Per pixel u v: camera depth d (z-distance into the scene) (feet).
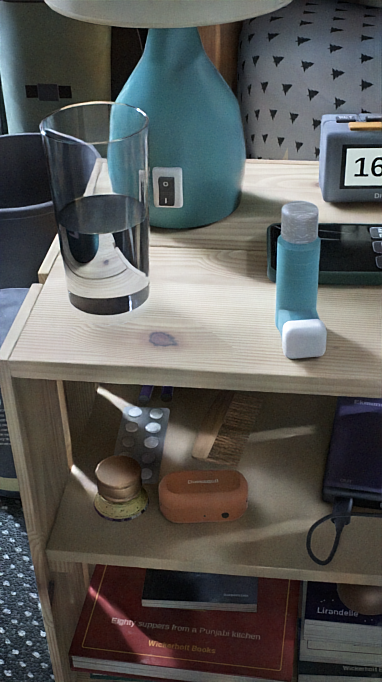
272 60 3.236
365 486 2.448
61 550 2.364
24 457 2.172
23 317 2.138
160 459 2.627
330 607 2.754
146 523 2.432
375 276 2.194
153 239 2.418
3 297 3.519
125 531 2.411
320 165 2.579
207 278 2.256
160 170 2.330
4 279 3.944
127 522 2.437
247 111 3.440
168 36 2.264
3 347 2.044
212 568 2.329
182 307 2.156
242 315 2.123
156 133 2.305
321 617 2.726
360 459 2.530
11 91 4.769
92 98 4.743
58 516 2.459
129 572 2.938
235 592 2.816
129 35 4.706
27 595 3.222
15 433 2.129
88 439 2.706
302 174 2.709
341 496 2.442
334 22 3.217
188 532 2.403
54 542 2.385
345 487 2.453
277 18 3.290
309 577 2.306
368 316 2.108
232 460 2.619
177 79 2.288
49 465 2.393
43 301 2.191
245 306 2.153
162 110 2.294
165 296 2.195
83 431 2.756
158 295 2.200
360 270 2.208
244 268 2.290
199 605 2.803
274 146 3.399
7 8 4.501
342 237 2.338
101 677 2.809
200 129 2.307
